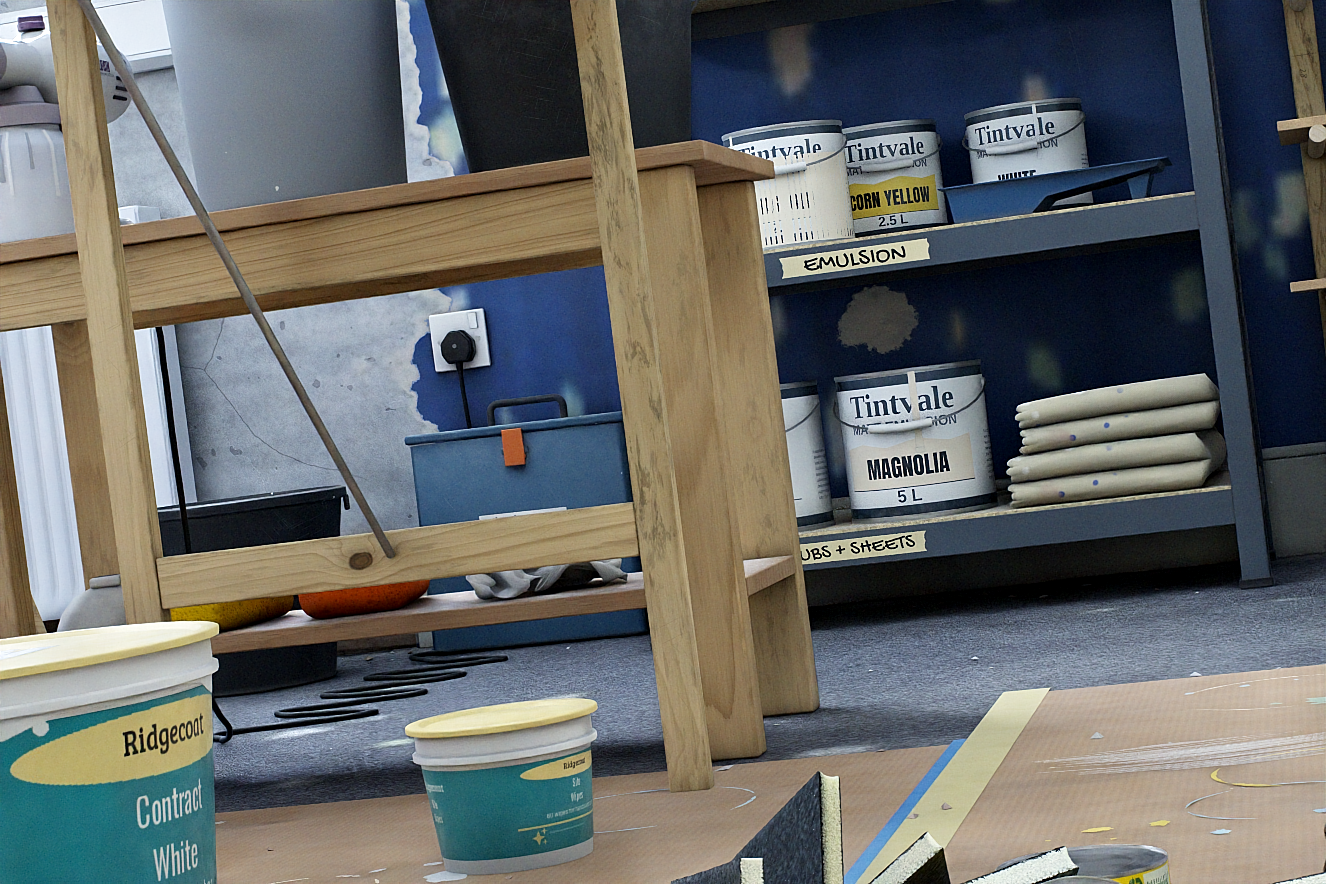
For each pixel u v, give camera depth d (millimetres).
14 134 2590
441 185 2444
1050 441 3452
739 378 2688
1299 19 3671
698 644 2420
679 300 2410
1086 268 3835
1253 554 3380
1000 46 3848
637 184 2260
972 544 3462
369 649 4118
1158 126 3803
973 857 1796
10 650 1614
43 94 2659
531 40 2471
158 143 1932
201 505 3620
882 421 3525
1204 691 2472
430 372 4062
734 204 2681
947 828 1917
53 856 1456
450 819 1980
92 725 1467
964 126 3865
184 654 1528
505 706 2080
